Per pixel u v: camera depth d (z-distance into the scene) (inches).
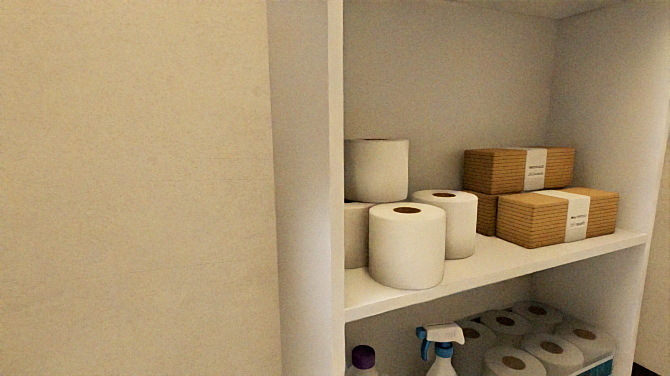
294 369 23.85
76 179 19.74
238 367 25.63
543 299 37.17
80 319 20.91
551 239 25.96
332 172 15.87
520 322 33.27
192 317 23.65
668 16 26.42
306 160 18.35
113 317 21.63
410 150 28.67
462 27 28.91
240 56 22.33
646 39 27.66
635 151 28.86
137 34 19.87
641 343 37.95
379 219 19.44
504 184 28.05
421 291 19.31
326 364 18.28
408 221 18.60
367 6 25.10
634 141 28.86
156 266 22.20
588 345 29.87
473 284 20.99
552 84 34.37
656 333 36.69
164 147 21.32
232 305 24.70
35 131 18.67
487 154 27.62
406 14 26.53
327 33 14.79
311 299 19.52
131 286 21.78
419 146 28.99
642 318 37.64
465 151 29.73
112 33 19.38
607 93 30.28
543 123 34.94
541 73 33.68
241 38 22.19
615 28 29.41
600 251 26.17
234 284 24.52
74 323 20.82
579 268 33.60
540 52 33.17
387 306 18.46
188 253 22.89
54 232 19.70
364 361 24.02
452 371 27.41
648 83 27.76
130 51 19.85
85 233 20.32
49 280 19.97
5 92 17.95
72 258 20.25
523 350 29.80
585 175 32.39
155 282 22.32
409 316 31.49
